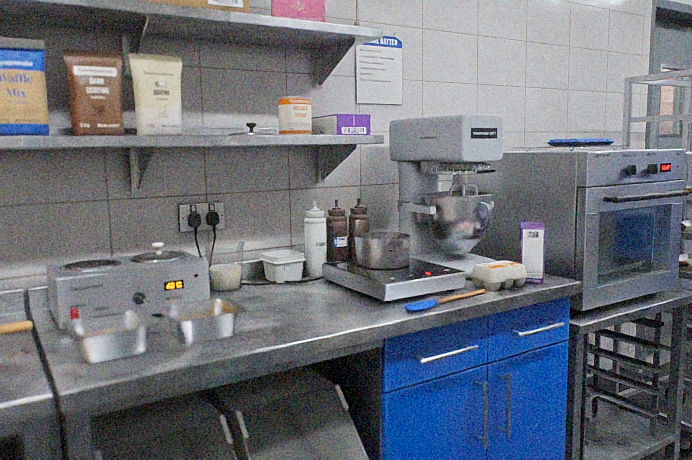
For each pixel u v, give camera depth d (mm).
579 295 1970
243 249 1962
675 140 3579
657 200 2140
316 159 2078
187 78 1805
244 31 1693
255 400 1505
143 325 1294
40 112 1425
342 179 2145
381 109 2207
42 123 1428
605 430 2391
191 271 1539
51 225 1642
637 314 2076
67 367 1170
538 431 1849
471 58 2425
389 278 1623
